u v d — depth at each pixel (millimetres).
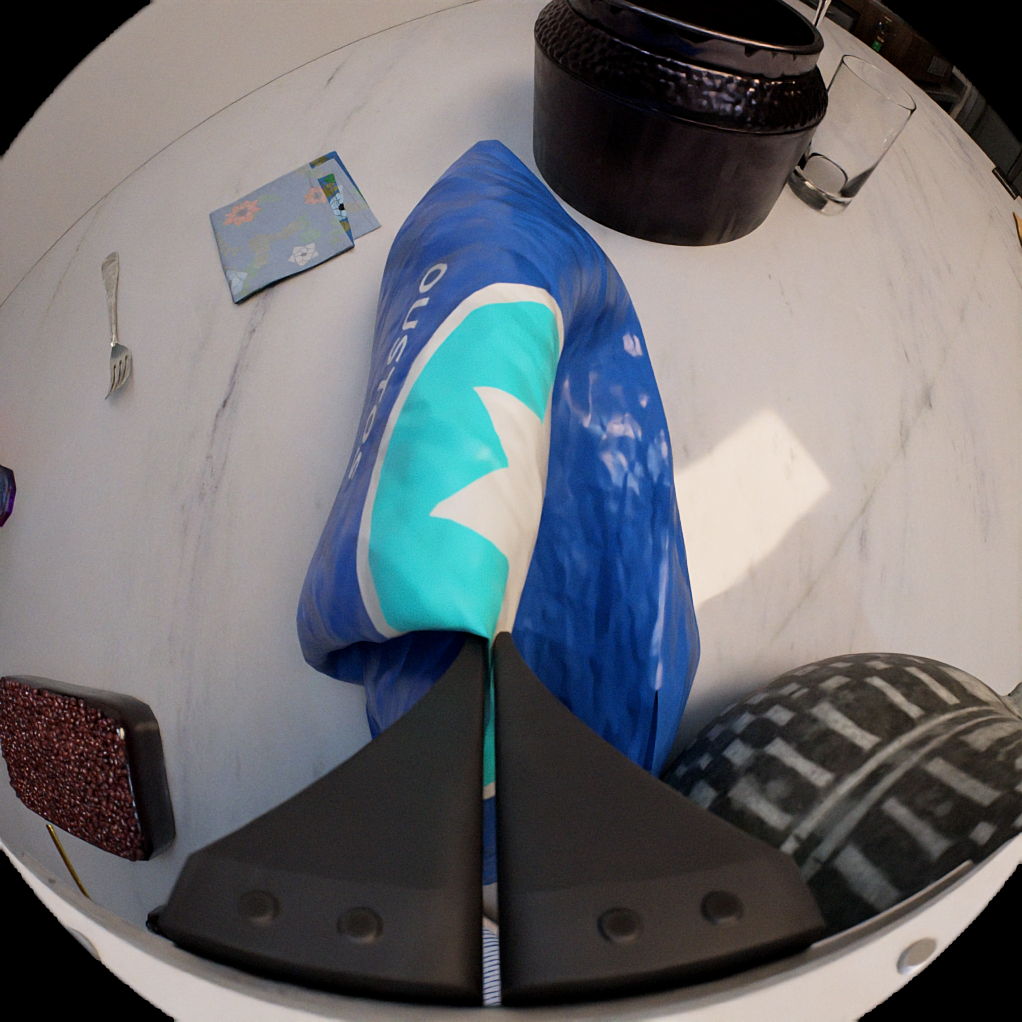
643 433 258
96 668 290
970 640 286
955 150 407
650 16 187
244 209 362
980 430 320
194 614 299
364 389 328
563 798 61
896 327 338
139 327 346
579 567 272
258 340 338
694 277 344
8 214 280
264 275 339
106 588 303
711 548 305
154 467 320
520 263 169
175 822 268
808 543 304
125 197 384
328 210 357
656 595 237
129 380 336
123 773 235
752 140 240
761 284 344
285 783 277
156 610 300
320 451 320
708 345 333
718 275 345
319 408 326
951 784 104
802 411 323
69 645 293
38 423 332
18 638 293
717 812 165
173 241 364
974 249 363
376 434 160
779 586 299
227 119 401
